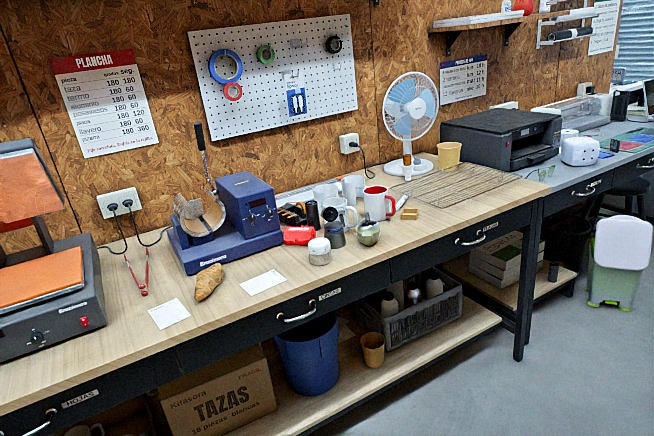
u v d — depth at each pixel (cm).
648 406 155.1
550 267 204.5
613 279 199.0
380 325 166.5
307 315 110.3
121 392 96.4
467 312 187.3
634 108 246.8
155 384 100.0
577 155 170.2
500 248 211.4
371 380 157.9
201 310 103.2
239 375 138.0
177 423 133.3
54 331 95.3
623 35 592.6
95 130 134.2
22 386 85.8
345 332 184.3
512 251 207.4
